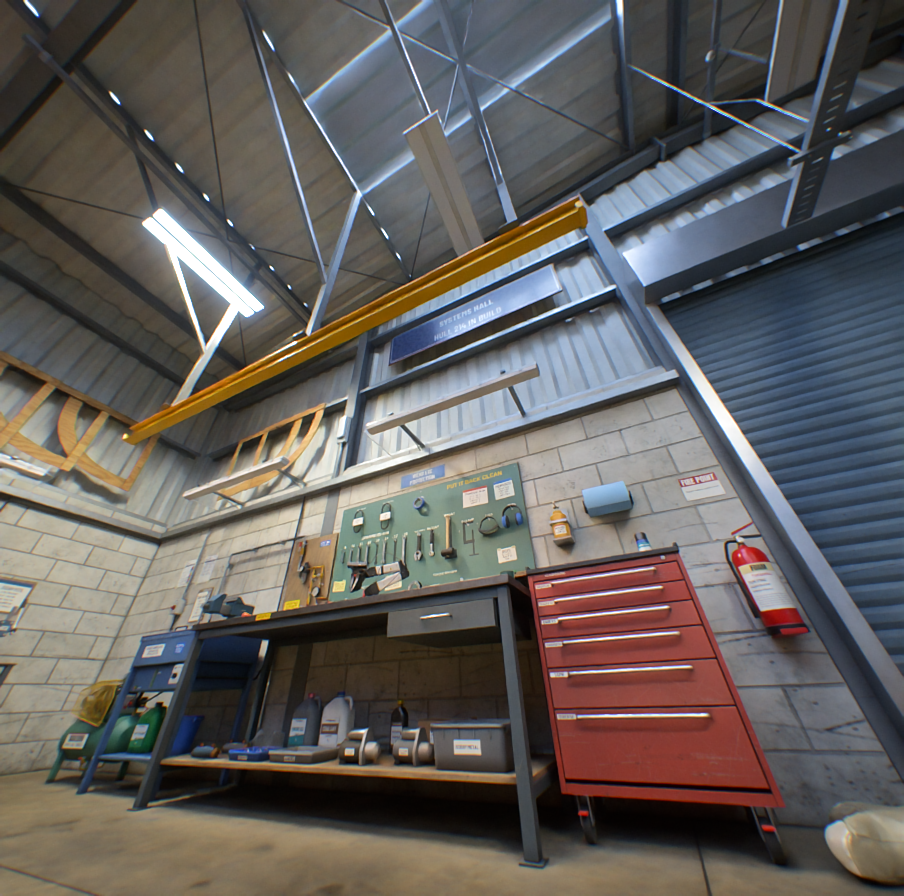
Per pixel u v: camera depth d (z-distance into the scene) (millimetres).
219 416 6076
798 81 2779
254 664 2761
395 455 3429
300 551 3227
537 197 4897
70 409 4150
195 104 3684
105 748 2558
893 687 1330
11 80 3065
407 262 5261
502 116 4184
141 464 4641
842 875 990
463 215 3485
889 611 1452
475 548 2509
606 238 3715
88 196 4096
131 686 2617
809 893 911
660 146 4232
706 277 2677
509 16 3608
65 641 3580
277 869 1148
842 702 1438
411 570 2652
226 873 1134
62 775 2930
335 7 3356
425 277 2246
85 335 4635
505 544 2423
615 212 4186
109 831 1560
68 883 1107
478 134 4253
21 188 3730
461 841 1315
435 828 1453
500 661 2080
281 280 5133
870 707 1402
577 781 1343
